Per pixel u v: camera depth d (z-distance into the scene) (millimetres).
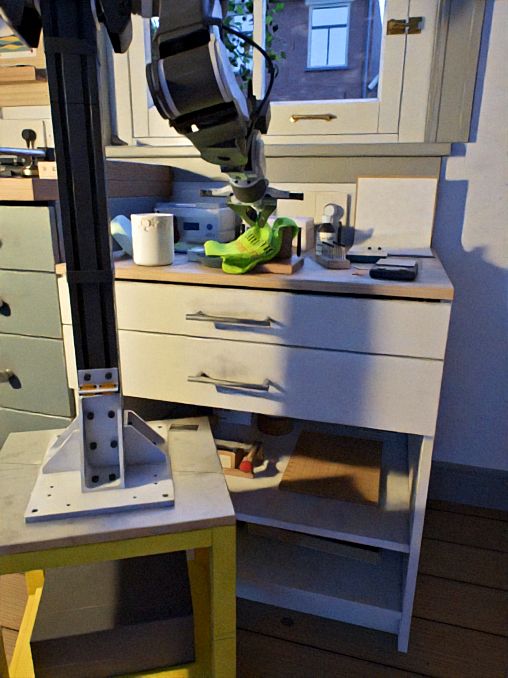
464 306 1362
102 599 828
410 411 854
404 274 841
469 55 1181
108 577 874
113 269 714
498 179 1255
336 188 1368
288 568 1108
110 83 1582
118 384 751
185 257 1086
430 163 1273
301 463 1216
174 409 1534
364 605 1015
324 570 1104
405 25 1308
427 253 1157
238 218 1426
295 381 898
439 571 1237
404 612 993
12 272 1025
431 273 918
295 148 1330
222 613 737
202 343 928
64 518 681
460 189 1285
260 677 966
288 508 1069
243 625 1079
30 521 671
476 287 1340
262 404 929
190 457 838
